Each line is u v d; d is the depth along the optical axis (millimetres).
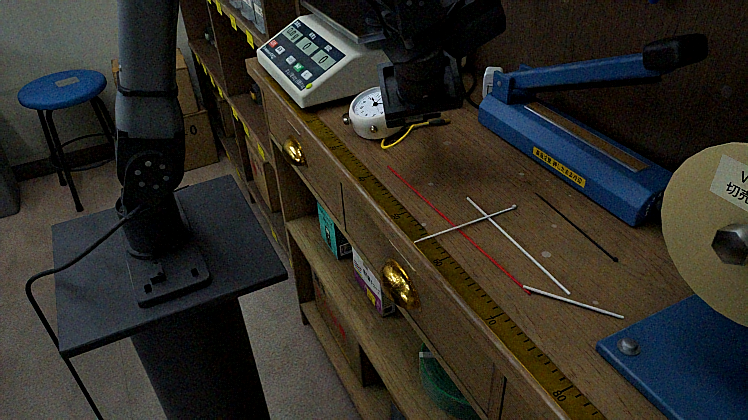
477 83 1018
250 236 654
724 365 493
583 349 530
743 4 582
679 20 652
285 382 1487
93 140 2419
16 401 1481
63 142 2368
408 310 797
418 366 1040
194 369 679
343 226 960
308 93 931
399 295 753
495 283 606
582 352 527
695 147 684
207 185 746
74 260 562
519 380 520
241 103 1845
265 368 1527
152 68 513
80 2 2131
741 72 606
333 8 1038
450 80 723
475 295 592
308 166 1052
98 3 2159
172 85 534
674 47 567
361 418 1389
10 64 2135
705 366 493
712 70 635
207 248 640
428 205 726
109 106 2375
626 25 720
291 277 1812
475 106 917
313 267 1280
